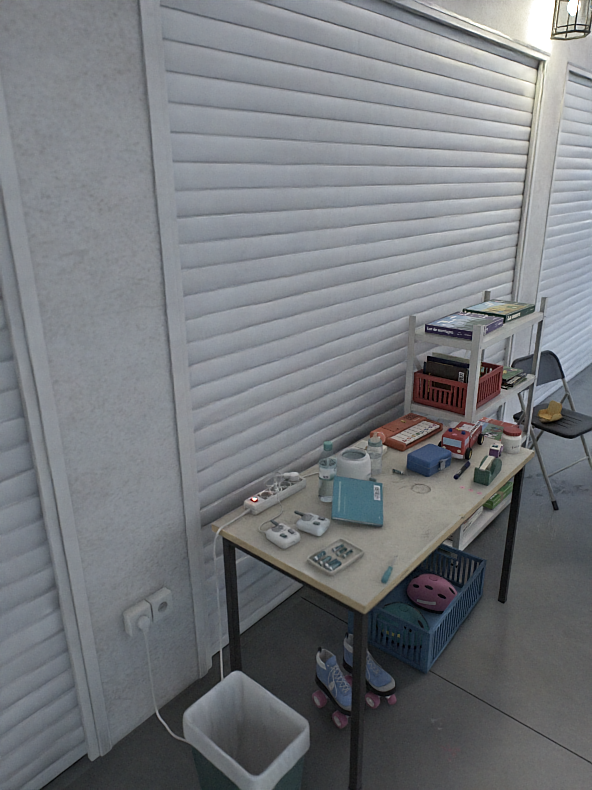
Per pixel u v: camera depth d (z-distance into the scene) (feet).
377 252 8.380
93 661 5.904
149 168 5.190
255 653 7.635
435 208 9.342
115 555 5.854
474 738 6.440
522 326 9.152
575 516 10.630
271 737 5.679
